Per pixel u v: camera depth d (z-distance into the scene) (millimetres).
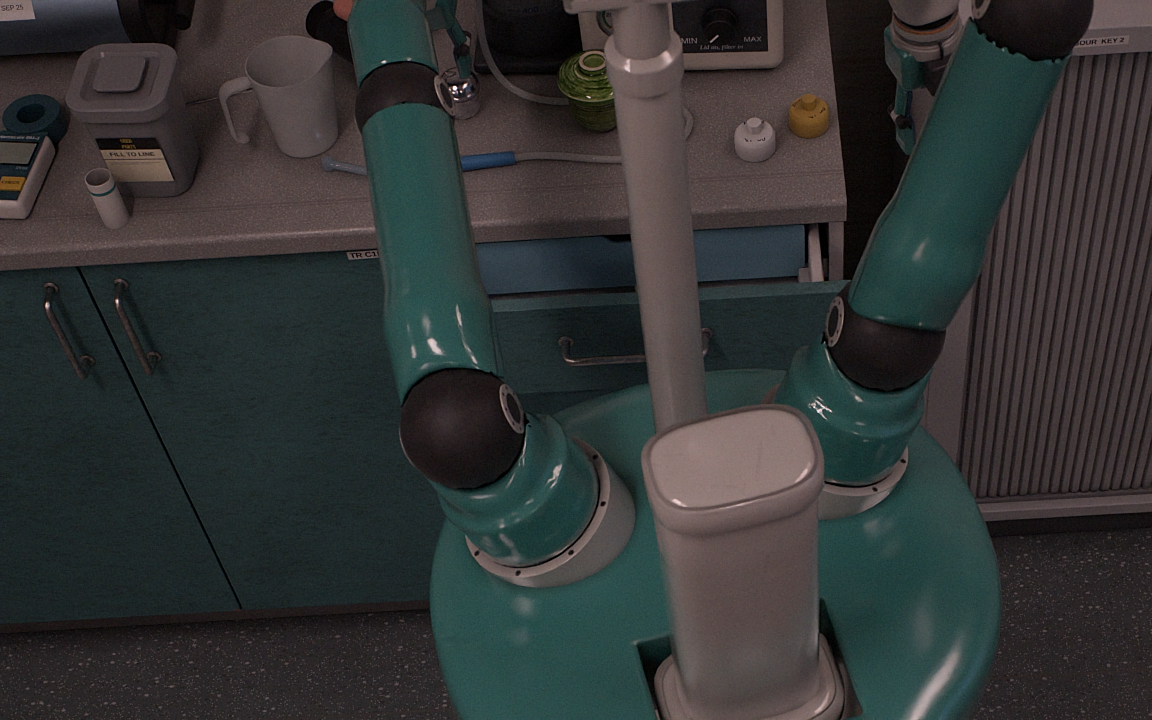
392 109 1683
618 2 1281
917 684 1655
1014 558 2887
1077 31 1415
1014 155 1487
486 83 2208
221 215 2099
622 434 1826
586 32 2143
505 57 2200
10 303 2179
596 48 2160
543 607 1712
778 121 2152
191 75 2237
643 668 1727
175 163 2081
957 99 1461
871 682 1655
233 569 2651
